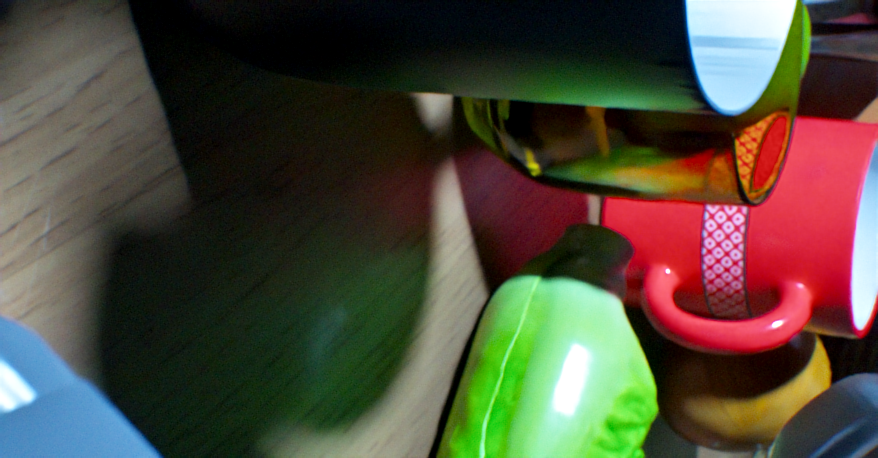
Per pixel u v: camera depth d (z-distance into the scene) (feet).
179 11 0.905
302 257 1.115
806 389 1.853
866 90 2.085
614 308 1.378
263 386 1.087
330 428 1.188
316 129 1.111
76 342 0.886
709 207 1.647
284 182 1.079
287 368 1.115
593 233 1.453
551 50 0.776
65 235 0.865
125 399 0.937
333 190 1.146
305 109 1.094
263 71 1.036
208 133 0.985
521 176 1.489
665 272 1.685
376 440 1.265
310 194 1.115
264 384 1.088
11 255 0.826
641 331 1.923
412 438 1.330
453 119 1.328
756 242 1.624
